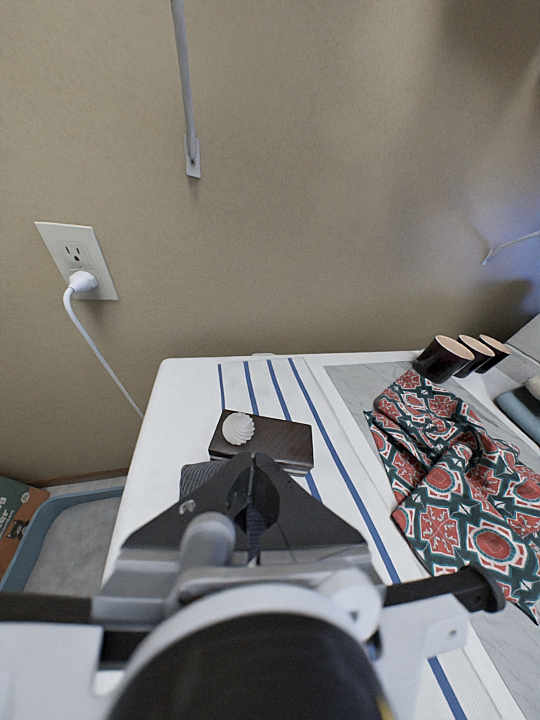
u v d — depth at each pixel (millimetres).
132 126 180
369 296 447
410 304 508
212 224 266
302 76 186
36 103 149
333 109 211
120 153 192
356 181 274
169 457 203
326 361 404
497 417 373
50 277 251
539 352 527
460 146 268
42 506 553
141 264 276
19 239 212
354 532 65
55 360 341
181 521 62
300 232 306
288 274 354
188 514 65
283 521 68
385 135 241
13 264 227
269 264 331
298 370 358
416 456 238
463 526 181
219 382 300
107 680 92
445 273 460
